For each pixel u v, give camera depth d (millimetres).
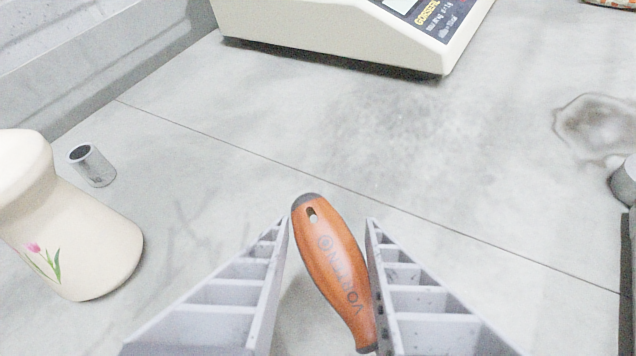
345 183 304
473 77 378
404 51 360
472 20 385
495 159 296
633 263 209
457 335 104
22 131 204
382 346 110
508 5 475
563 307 210
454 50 354
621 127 297
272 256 133
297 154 339
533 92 346
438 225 262
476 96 355
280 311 236
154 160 367
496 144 307
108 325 248
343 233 155
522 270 229
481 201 270
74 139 419
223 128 386
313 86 414
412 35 344
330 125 360
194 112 417
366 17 356
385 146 327
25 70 376
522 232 247
